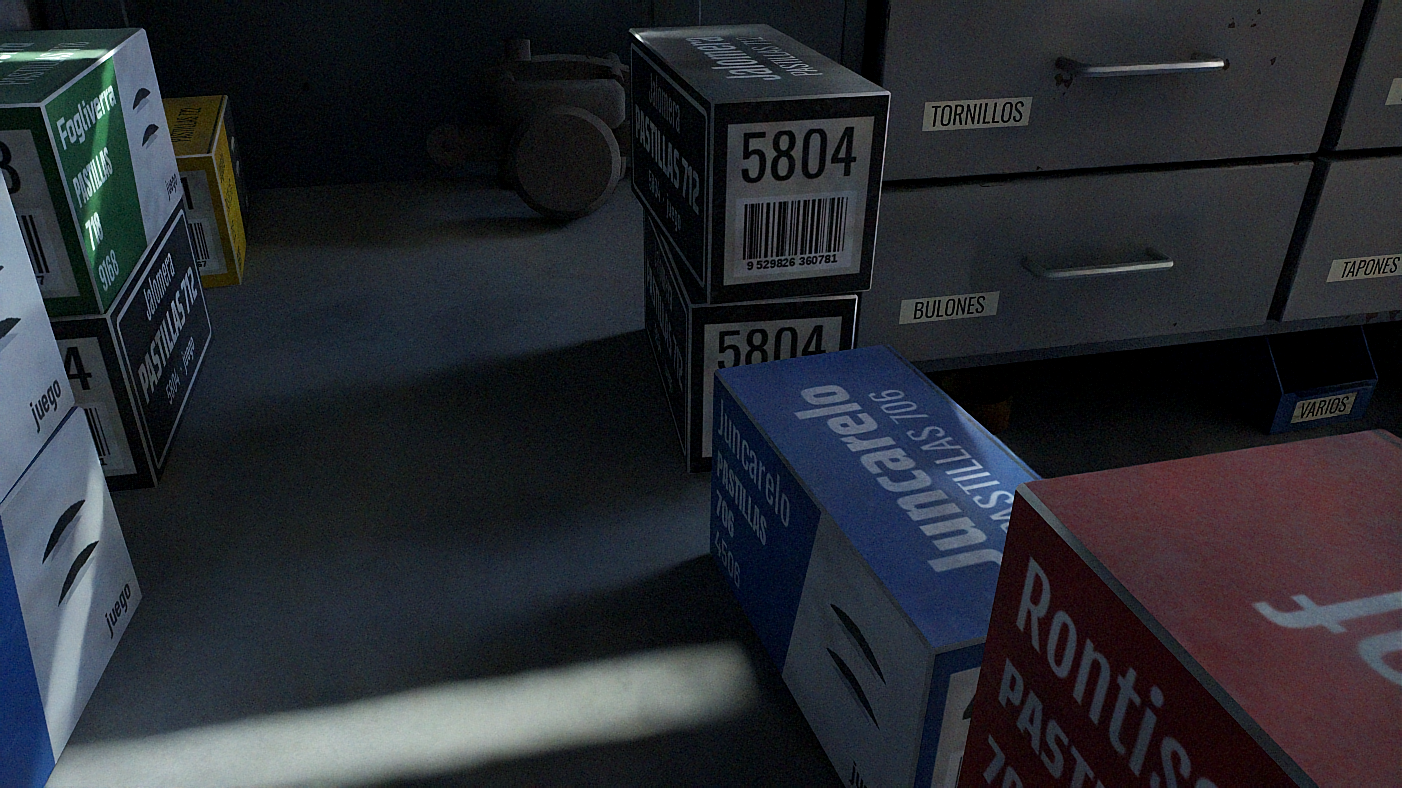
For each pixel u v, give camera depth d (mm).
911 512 272
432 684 319
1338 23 919
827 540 272
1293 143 969
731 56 412
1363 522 141
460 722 306
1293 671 116
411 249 638
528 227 674
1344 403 1325
